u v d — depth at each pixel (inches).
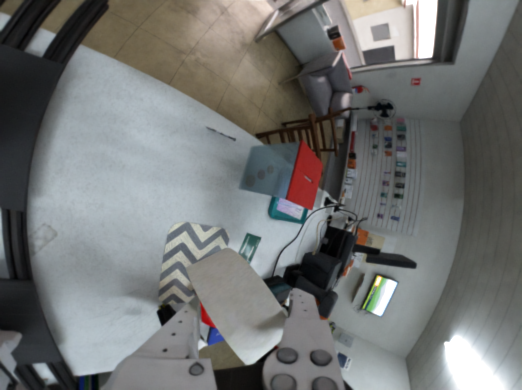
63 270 3.70
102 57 3.20
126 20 15.77
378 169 93.39
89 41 12.71
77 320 3.89
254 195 12.28
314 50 54.41
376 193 92.51
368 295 78.28
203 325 10.91
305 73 48.91
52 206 3.32
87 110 3.68
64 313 3.41
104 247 5.36
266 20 44.57
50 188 3.17
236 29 37.71
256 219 13.01
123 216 5.99
